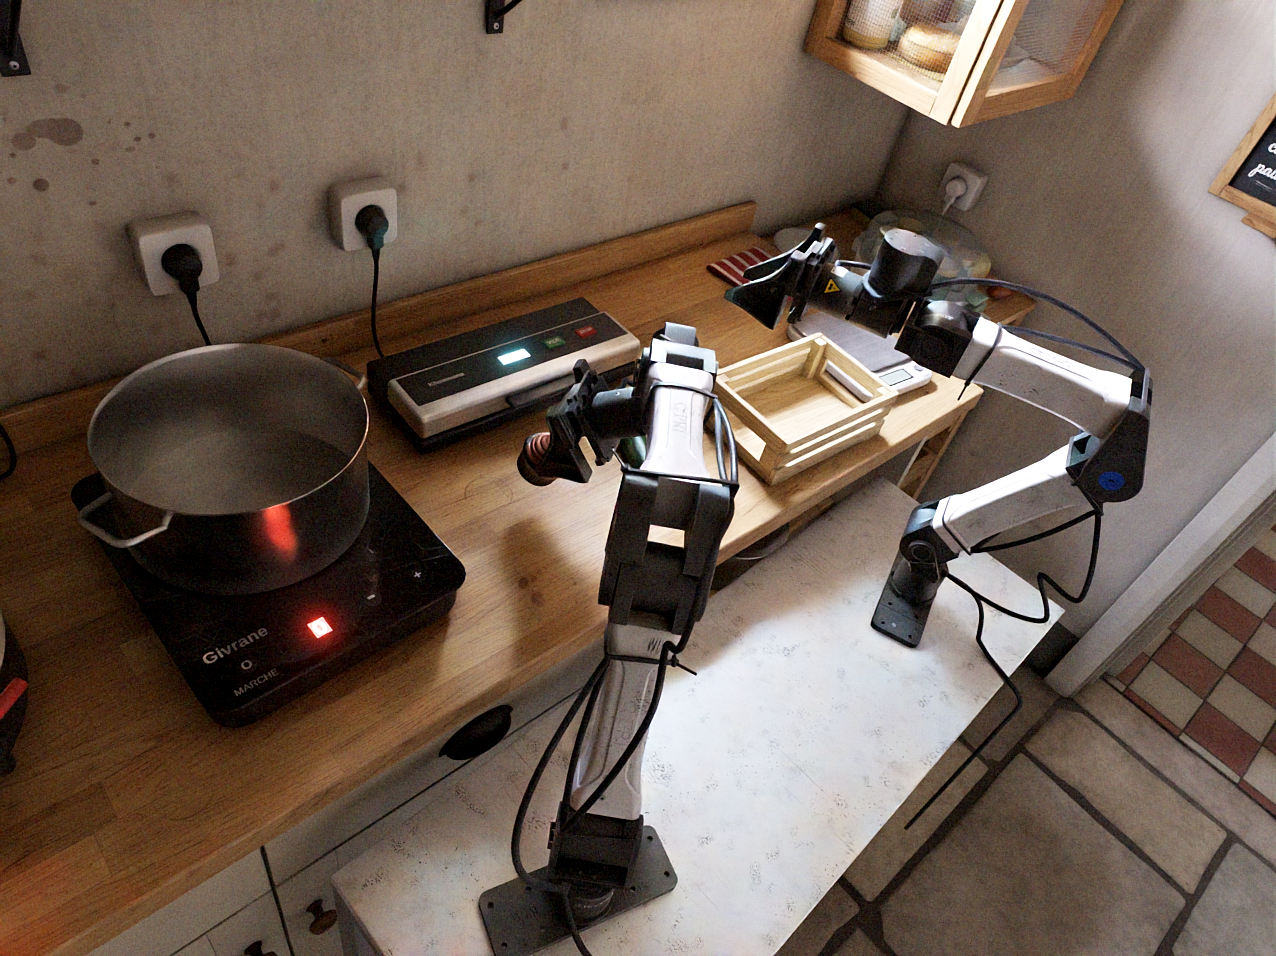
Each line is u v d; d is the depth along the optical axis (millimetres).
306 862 956
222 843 776
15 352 984
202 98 946
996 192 1862
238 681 821
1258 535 1868
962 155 1888
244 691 815
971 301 1675
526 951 836
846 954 1654
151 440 964
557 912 860
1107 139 1666
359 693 901
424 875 878
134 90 898
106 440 879
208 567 847
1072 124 1702
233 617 868
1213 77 1509
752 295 1067
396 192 1184
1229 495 1721
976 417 2098
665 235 1608
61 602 914
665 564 730
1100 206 1718
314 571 914
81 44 844
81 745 814
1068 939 1754
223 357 968
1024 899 1796
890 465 1699
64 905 721
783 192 1815
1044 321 1886
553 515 1127
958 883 1794
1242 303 1599
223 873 848
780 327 1545
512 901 866
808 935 1665
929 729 1112
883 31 1516
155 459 982
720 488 723
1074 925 1776
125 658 883
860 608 1236
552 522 1118
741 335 1504
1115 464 972
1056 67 1534
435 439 1148
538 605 1021
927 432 1443
